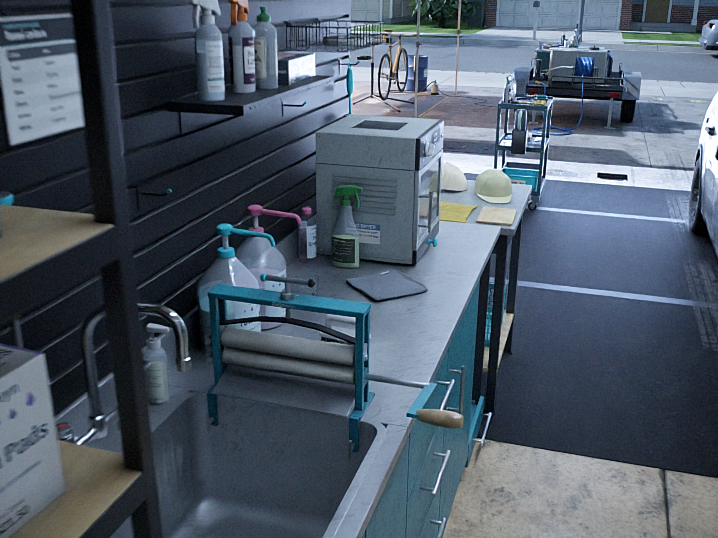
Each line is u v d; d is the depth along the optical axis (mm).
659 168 8007
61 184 1449
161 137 1767
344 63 2956
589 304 4576
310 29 2578
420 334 2095
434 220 2804
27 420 881
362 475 1491
